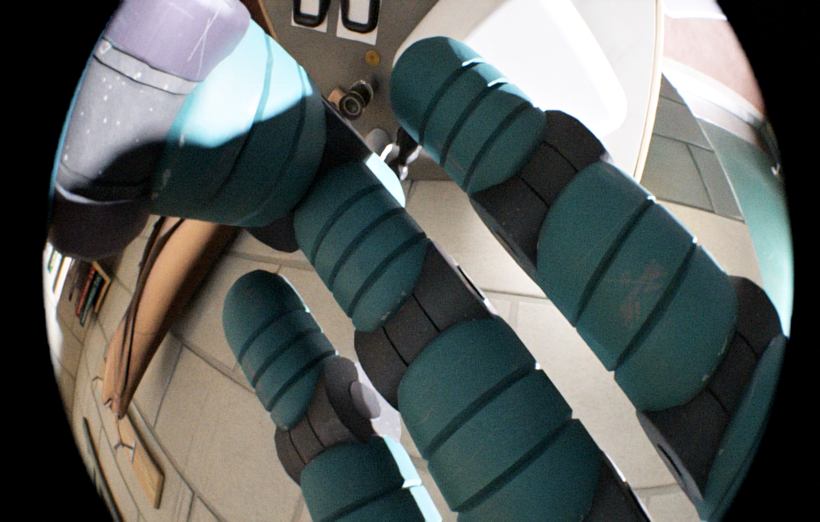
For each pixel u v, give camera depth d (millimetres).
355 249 60
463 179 62
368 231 61
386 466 58
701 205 401
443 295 55
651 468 239
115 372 363
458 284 55
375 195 64
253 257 620
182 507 320
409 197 590
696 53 648
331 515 50
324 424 61
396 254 60
